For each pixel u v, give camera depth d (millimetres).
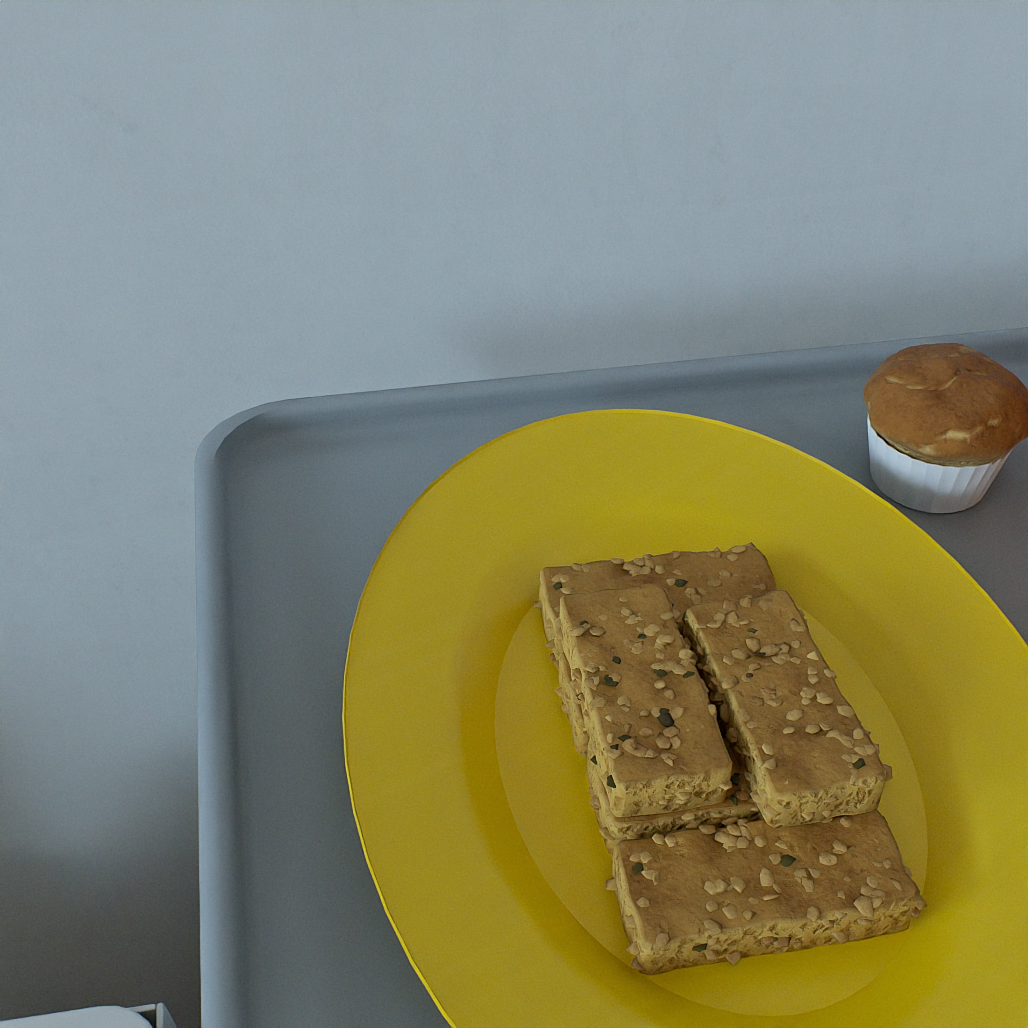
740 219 748
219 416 769
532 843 466
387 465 634
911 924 444
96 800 950
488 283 746
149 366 741
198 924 1058
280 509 610
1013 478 630
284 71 653
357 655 508
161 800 961
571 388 660
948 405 577
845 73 705
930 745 494
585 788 484
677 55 683
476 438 650
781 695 471
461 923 427
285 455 639
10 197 668
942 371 586
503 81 675
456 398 652
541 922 434
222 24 634
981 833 459
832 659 531
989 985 414
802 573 559
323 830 480
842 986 427
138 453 775
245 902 455
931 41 702
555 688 519
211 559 561
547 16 659
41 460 767
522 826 471
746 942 428
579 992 412
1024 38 710
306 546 592
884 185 751
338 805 489
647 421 618
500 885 441
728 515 580
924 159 745
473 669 518
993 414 575
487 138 693
